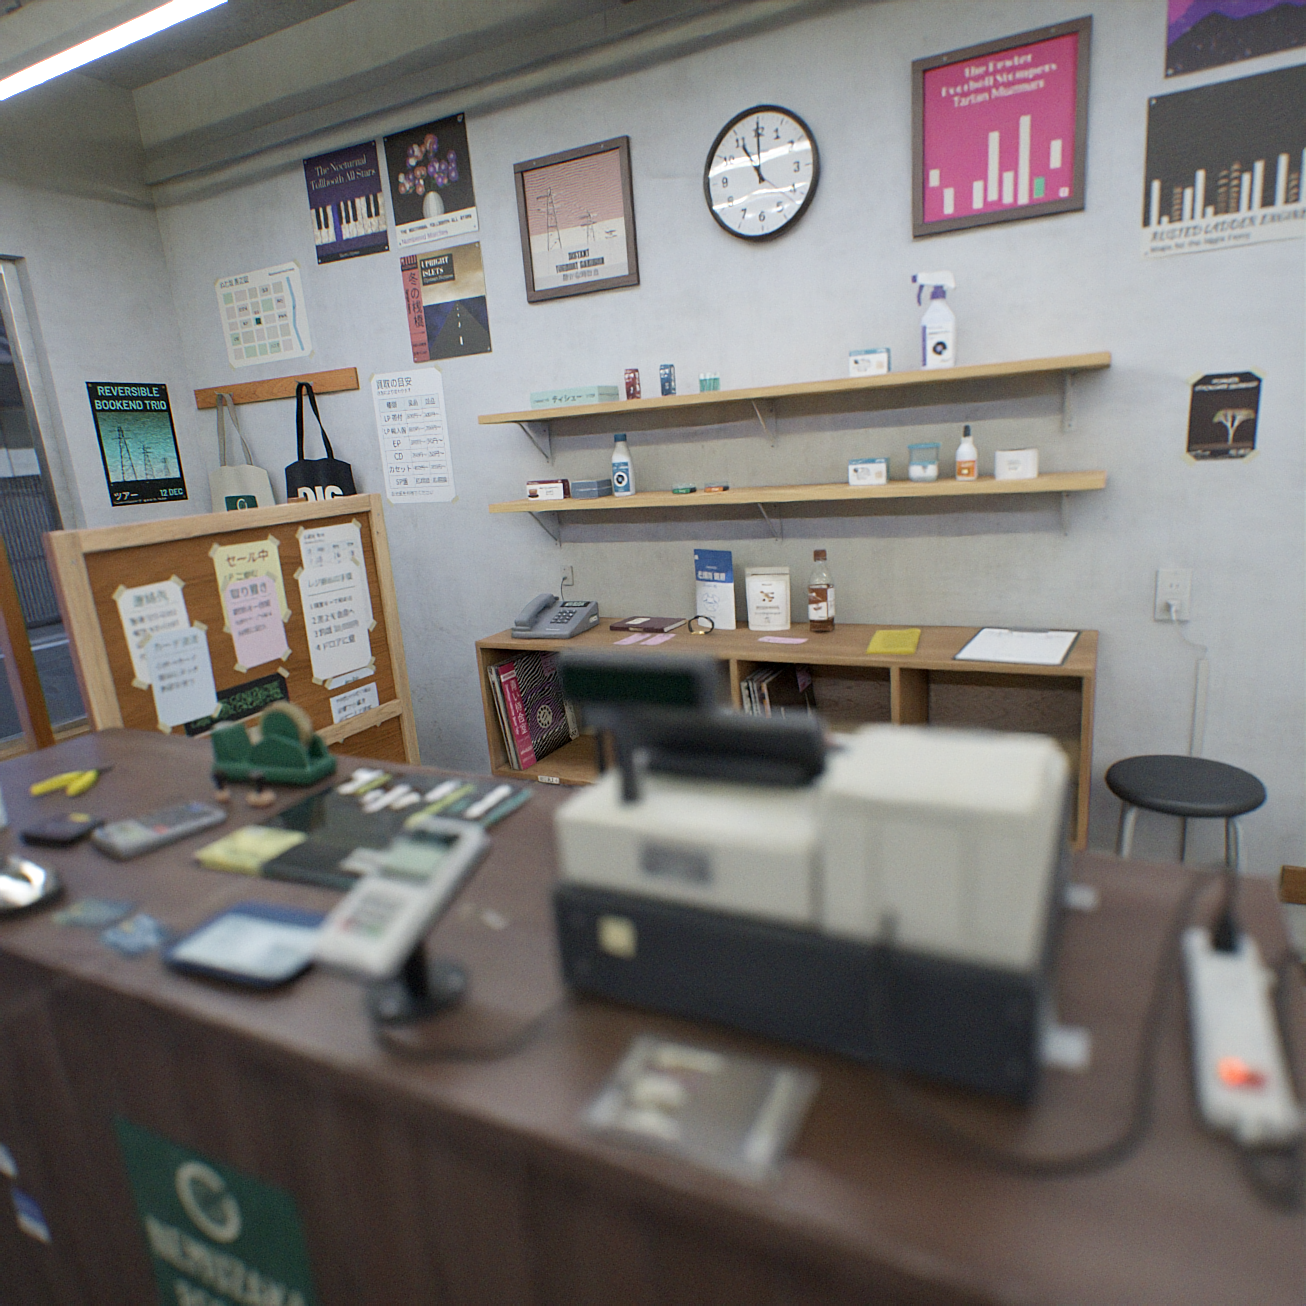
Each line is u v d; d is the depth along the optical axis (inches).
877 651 82.23
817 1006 28.00
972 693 91.19
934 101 79.65
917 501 89.43
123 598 75.17
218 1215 37.97
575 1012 31.65
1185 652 82.02
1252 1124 23.78
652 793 32.32
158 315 127.94
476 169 102.28
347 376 117.96
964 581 89.34
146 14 76.91
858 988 27.16
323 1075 30.66
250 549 85.89
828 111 84.06
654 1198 24.82
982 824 24.65
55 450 118.75
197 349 130.15
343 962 30.17
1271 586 77.70
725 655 87.35
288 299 119.84
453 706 125.13
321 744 57.20
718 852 28.79
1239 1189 22.55
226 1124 35.77
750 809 30.30
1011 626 88.39
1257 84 69.60
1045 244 78.86
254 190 117.80
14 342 114.73
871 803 25.92
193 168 120.39
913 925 26.31
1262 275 72.56
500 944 36.38
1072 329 79.57
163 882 44.32
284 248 117.99
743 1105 26.35
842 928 27.42
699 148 90.33
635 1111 26.45
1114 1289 20.27
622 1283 27.30
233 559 84.30
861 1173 23.93
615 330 99.55
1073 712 87.20
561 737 111.17
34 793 57.36
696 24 87.44
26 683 78.52
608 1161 25.28
